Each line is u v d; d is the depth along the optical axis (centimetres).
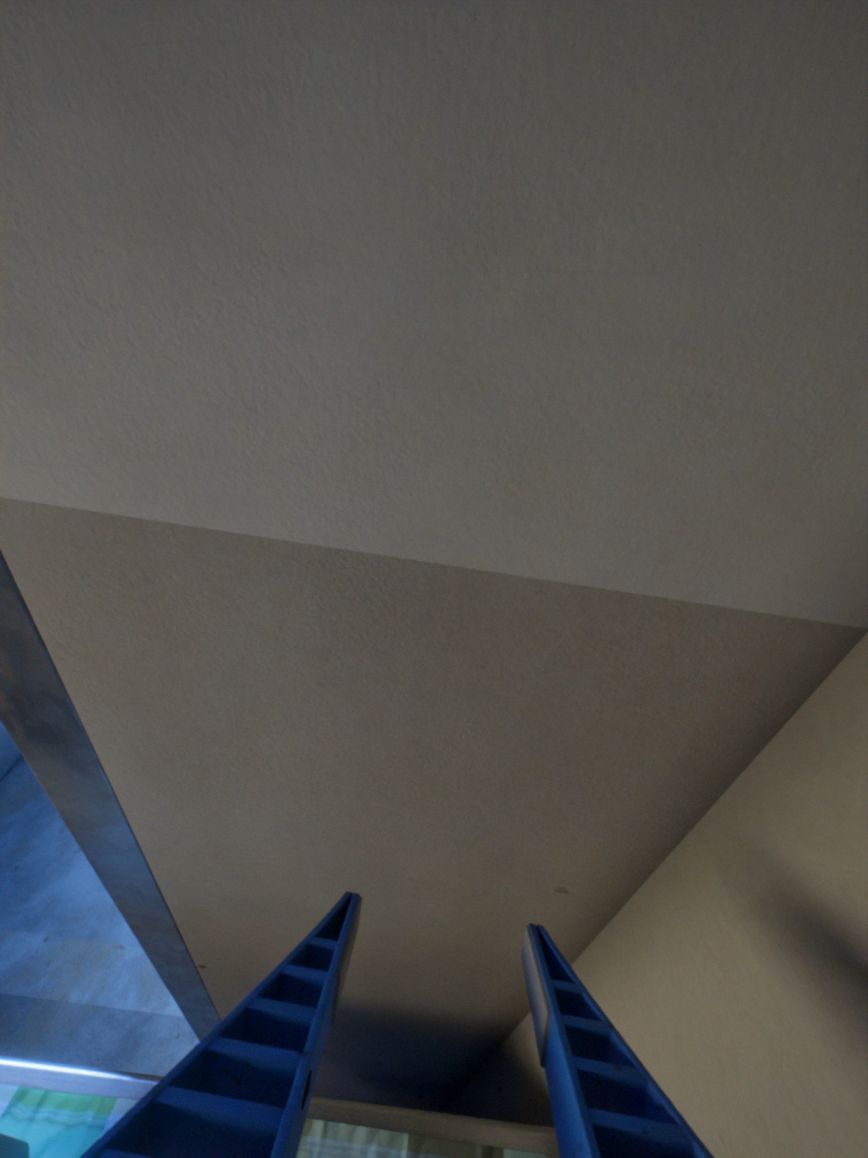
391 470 13.3
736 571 14.3
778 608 15.0
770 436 12.0
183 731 21.1
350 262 10.5
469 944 32.9
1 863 106.4
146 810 25.4
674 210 9.6
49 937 95.5
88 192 10.2
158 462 13.7
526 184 9.6
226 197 10.0
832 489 12.7
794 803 17.1
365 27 8.5
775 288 10.3
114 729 21.3
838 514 13.1
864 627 15.2
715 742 18.9
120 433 13.2
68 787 24.6
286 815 24.6
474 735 19.7
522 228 10.0
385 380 11.9
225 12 8.5
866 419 11.6
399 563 15.1
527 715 18.8
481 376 11.7
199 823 25.8
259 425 12.8
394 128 9.2
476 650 17.0
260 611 16.7
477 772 21.2
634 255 10.1
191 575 16.0
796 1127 15.2
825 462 12.3
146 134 9.6
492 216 9.9
